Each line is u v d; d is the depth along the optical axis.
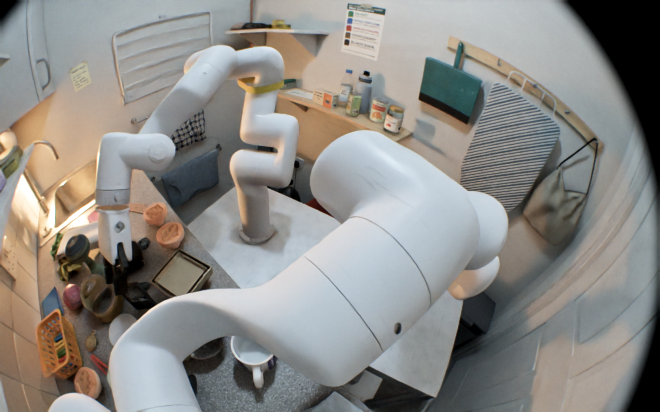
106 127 0.986
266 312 0.127
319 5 0.793
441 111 0.804
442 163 0.955
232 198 0.966
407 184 0.139
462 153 0.845
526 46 0.299
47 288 0.517
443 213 0.125
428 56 0.672
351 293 0.120
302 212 0.930
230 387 0.439
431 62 0.640
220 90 1.397
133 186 0.822
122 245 0.377
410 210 0.130
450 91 0.677
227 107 1.538
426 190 0.133
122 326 0.457
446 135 0.857
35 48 0.206
